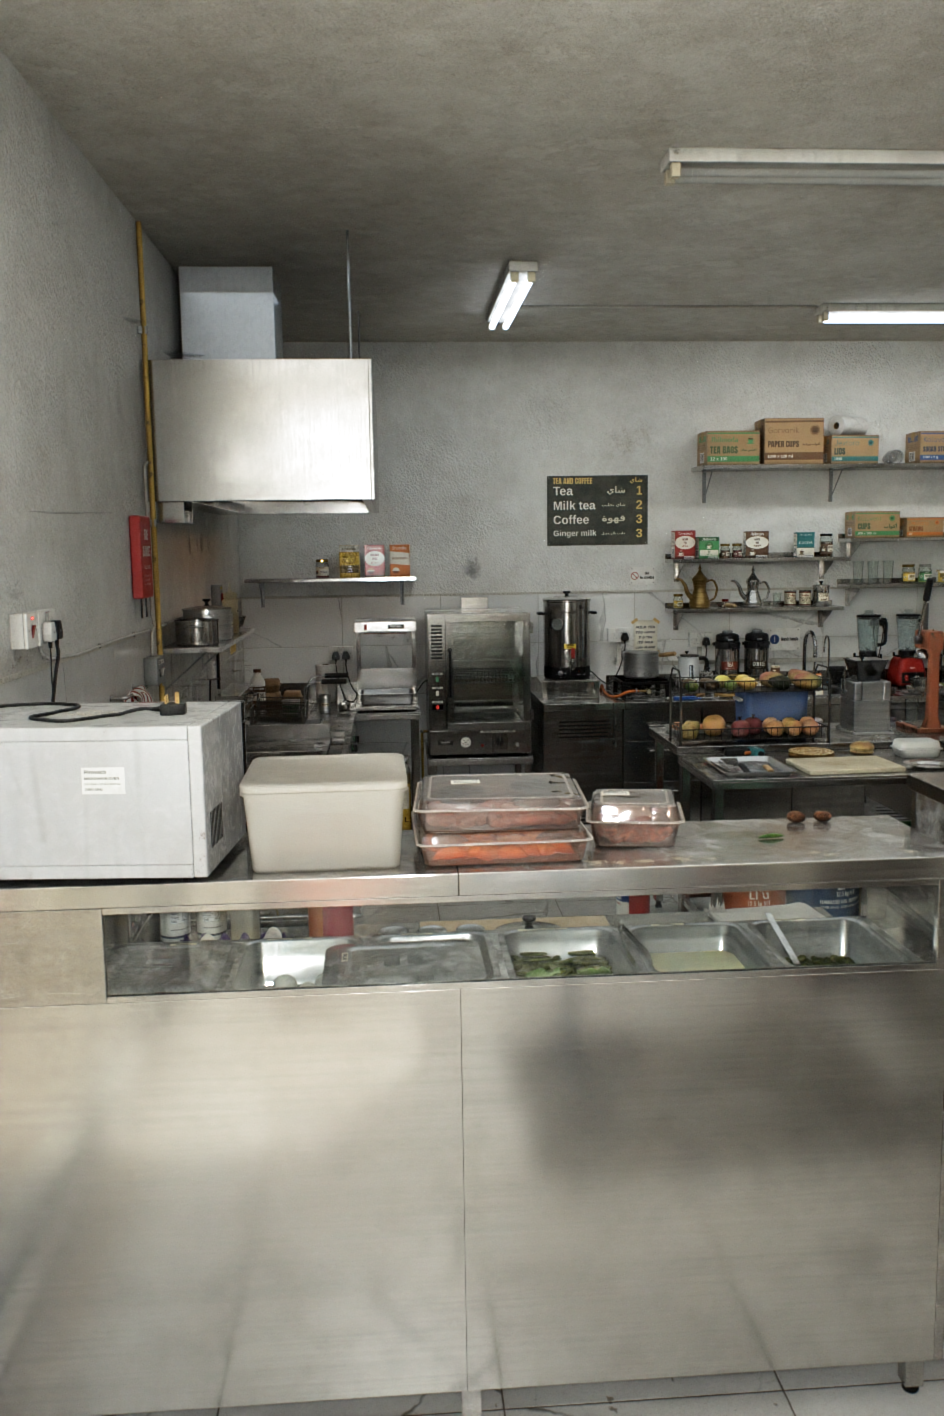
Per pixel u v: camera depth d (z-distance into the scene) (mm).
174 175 3913
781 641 7572
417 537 7317
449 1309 2425
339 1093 2348
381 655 7394
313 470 4584
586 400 7287
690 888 2349
